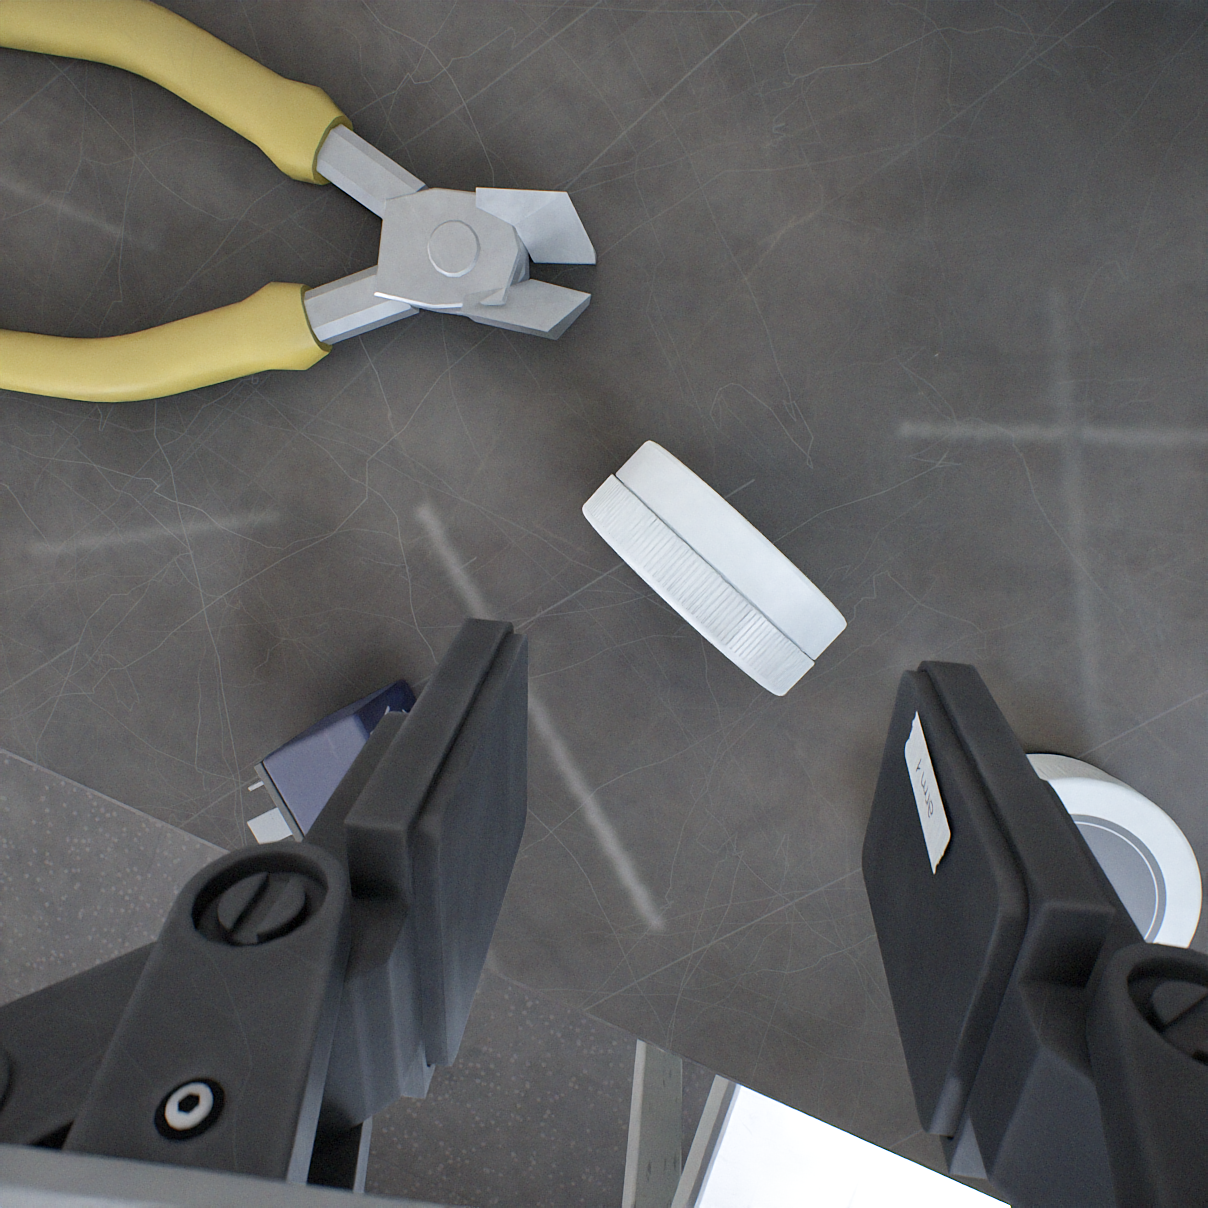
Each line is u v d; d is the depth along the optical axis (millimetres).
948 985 74
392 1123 1201
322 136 161
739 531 130
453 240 161
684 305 172
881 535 175
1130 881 163
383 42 170
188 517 189
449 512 183
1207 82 158
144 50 162
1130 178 161
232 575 190
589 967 196
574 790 190
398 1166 1211
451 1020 78
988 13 159
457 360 178
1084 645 175
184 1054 50
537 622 185
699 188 169
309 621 190
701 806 188
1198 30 156
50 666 198
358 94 172
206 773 198
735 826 188
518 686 97
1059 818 70
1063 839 68
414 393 180
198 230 179
